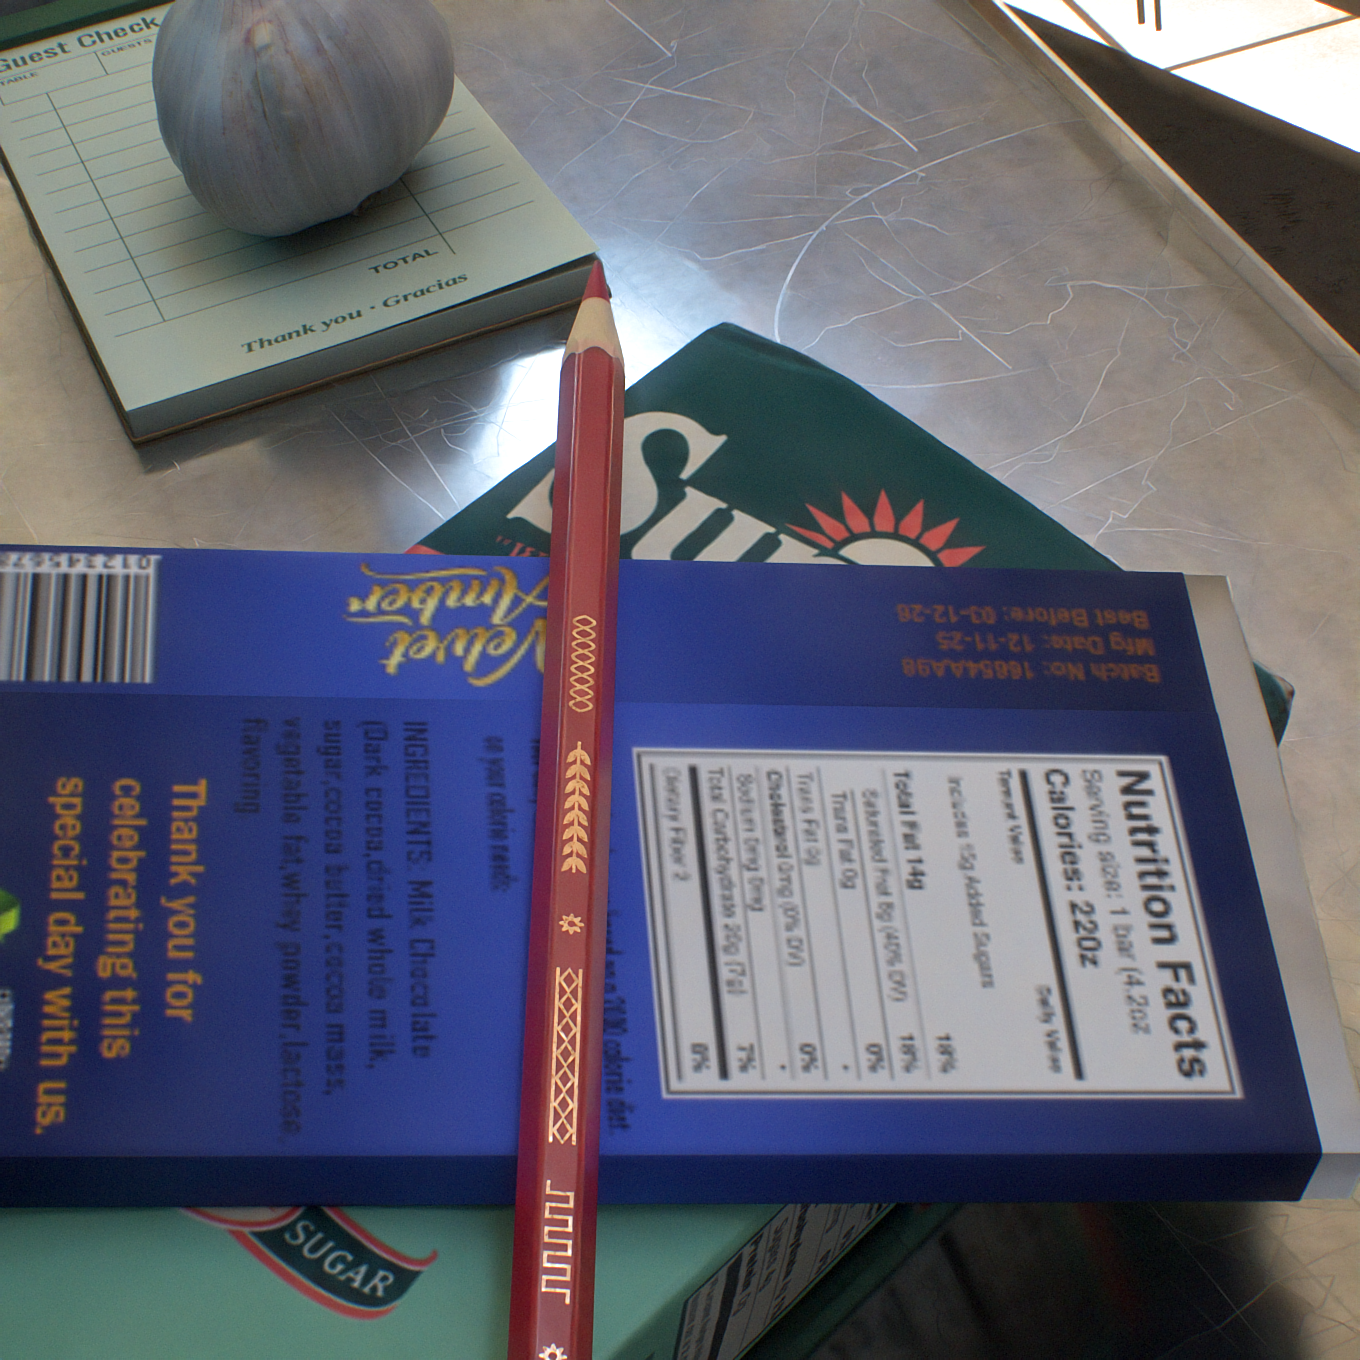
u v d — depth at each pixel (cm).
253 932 32.4
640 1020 32.2
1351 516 46.7
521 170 57.9
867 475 39.1
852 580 36.6
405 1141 31.0
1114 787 35.0
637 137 59.9
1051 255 54.1
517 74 62.8
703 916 33.2
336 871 33.0
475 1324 31.1
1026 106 58.6
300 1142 30.8
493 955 32.5
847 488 38.9
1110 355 51.3
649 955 32.8
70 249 58.2
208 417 53.7
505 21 64.9
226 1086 31.1
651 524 38.1
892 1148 31.6
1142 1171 32.2
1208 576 37.3
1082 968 33.3
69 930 32.1
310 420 53.3
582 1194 30.1
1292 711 43.3
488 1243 31.6
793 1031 32.4
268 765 33.8
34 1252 31.0
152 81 57.4
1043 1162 31.9
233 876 32.8
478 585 35.8
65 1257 31.0
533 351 54.1
